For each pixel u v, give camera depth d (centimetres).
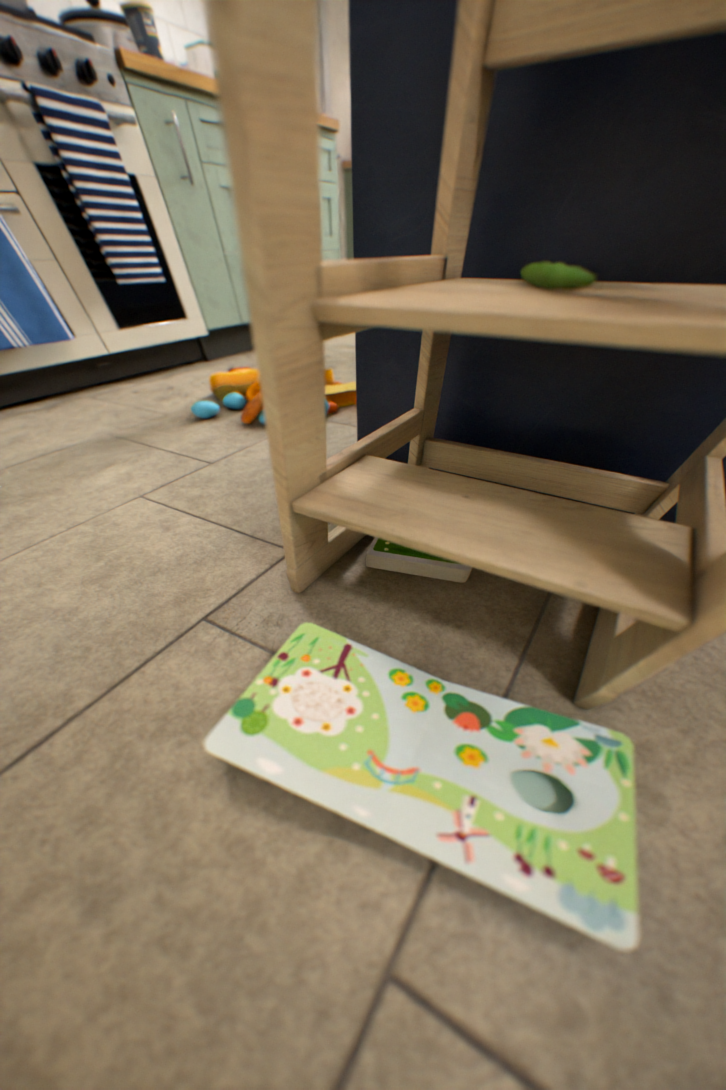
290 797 35.1
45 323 103.9
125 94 100.5
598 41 29.3
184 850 32.1
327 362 163.5
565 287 32.3
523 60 31.7
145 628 50.7
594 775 32.5
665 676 44.6
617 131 38.4
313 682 37.9
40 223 98.9
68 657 47.2
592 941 27.8
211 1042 24.4
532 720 37.0
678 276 44.1
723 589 26.8
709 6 26.3
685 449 57.6
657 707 41.7
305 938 28.0
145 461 89.7
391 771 34.2
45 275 104.5
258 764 32.0
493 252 50.3
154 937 28.1
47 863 31.5
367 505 40.8
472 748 35.5
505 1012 25.3
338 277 31.1
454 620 51.5
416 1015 25.2
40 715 41.4
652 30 28.0
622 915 25.5
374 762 34.3
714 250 41.4
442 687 40.9
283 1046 24.3
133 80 100.5
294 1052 24.1
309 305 30.0
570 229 45.3
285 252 25.9
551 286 34.0
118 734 39.8
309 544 50.1
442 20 38.2
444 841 30.0
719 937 27.9
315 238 27.3
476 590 55.9
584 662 46.2
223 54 18.6
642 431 58.5
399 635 49.5
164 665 46.2
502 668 45.6
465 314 25.7
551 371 58.0
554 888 27.0
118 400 125.2
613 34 28.8
